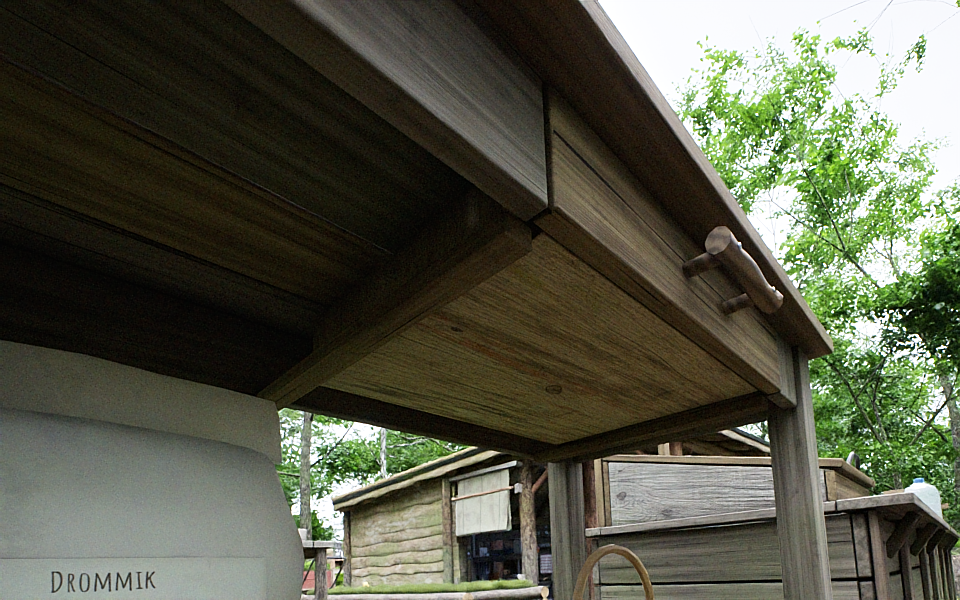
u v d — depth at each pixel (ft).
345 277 1.863
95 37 1.018
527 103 1.074
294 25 0.714
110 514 1.032
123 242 1.619
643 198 1.447
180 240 1.623
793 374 2.615
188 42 1.036
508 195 1.055
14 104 1.148
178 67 1.084
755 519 3.786
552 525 3.717
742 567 3.876
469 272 1.238
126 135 1.240
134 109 1.174
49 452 1.015
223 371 2.026
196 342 1.963
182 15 0.986
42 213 1.480
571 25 1.038
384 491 26.987
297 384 1.883
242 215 1.527
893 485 60.305
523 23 1.030
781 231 119.226
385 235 1.646
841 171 77.691
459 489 23.712
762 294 1.739
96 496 1.025
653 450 28.105
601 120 1.262
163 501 1.113
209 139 1.262
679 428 2.742
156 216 1.514
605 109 1.232
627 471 4.675
